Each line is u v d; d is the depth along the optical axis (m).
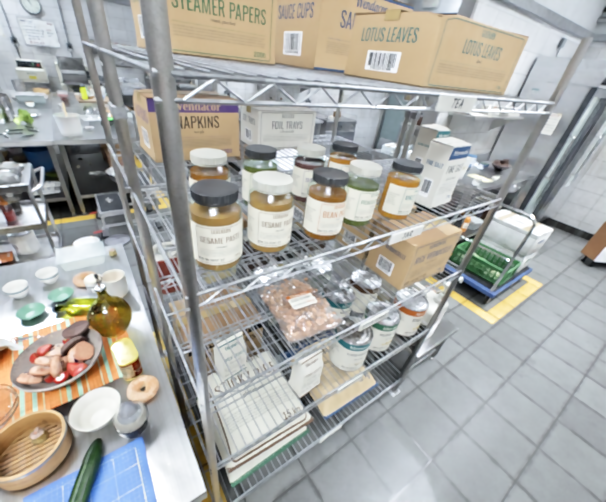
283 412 1.228
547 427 1.730
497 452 1.581
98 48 0.623
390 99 6.128
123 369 0.839
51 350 0.862
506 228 2.723
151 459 0.717
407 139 1.320
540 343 2.302
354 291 1.460
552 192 3.808
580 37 3.442
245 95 4.540
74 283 1.168
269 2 0.842
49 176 3.349
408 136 1.312
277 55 1.172
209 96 1.026
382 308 1.308
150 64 0.296
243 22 0.830
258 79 0.358
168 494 0.665
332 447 1.513
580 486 1.487
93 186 3.291
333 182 0.587
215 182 0.499
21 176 2.054
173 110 0.322
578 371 2.108
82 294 1.144
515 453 1.587
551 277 3.145
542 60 3.096
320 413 1.496
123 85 6.303
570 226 4.199
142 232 0.848
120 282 1.109
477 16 2.338
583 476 1.528
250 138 1.266
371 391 1.629
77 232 2.885
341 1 0.948
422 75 0.651
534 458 1.576
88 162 3.886
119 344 0.882
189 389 1.525
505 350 2.201
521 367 2.083
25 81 5.467
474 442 1.612
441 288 2.765
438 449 1.561
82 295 1.140
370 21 0.730
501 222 2.748
